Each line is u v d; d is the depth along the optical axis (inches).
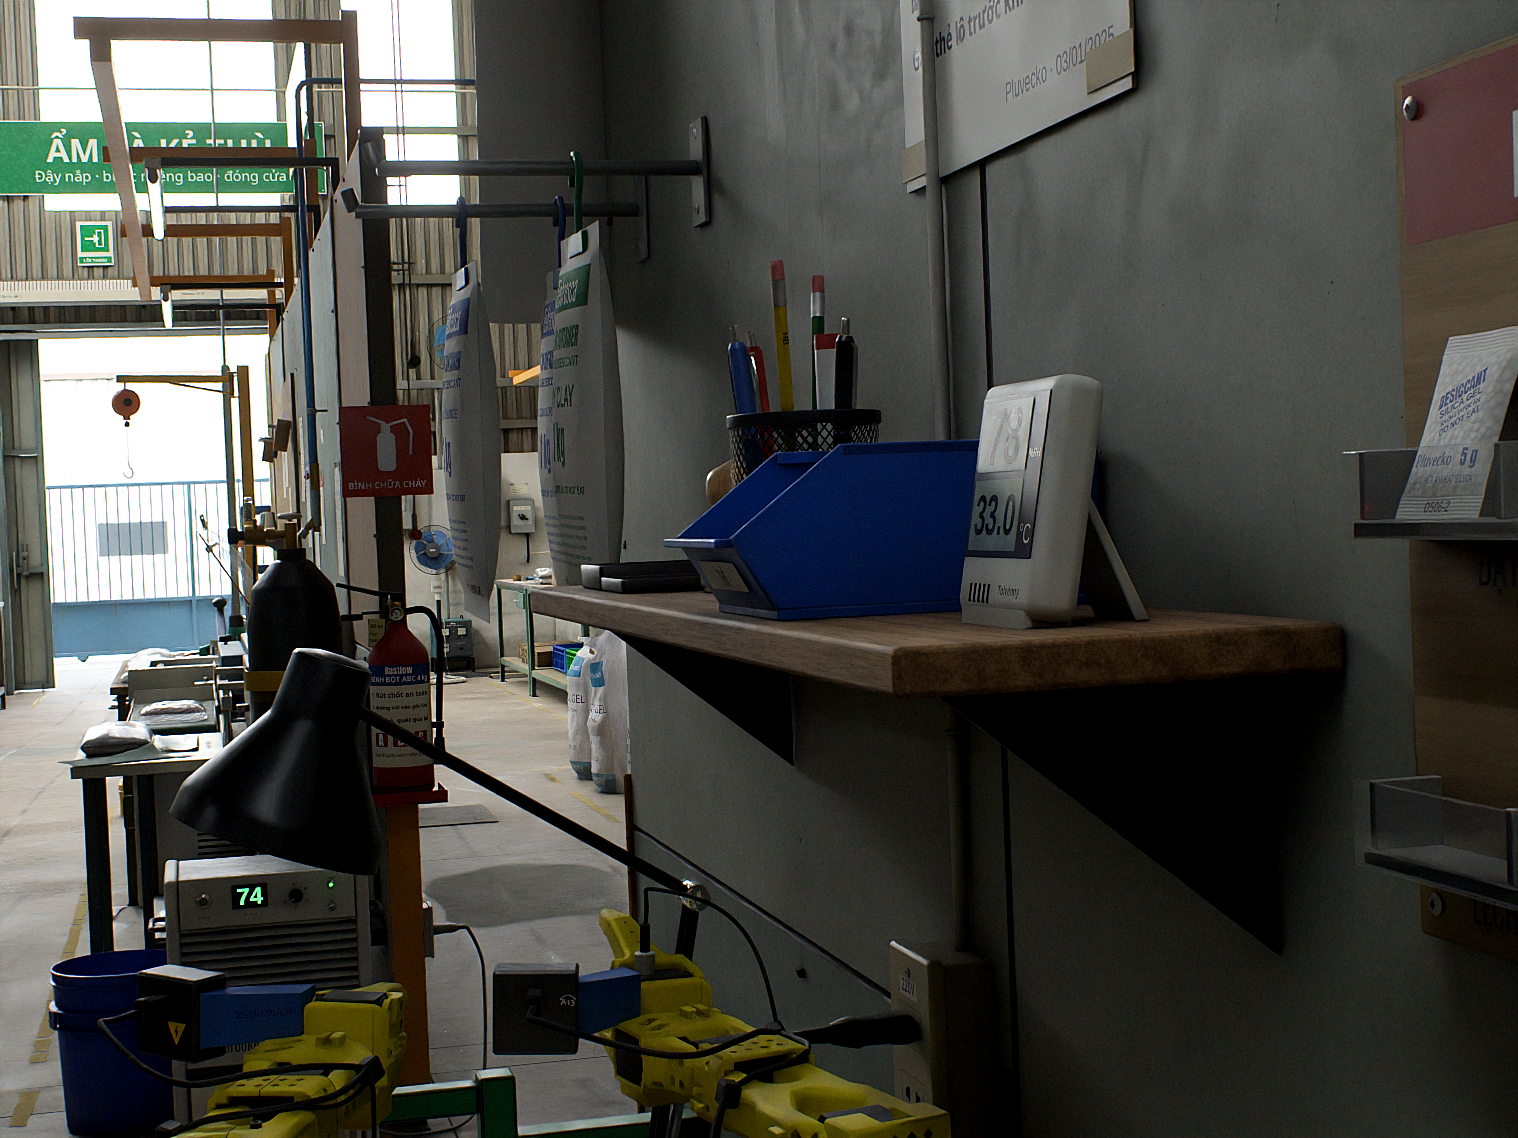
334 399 236.39
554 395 66.67
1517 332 25.67
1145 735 32.52
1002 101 42.32
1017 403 33.14
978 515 34.15
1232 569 34.15
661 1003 44.92
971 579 34.18
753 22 60.53
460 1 788.77
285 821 52.65
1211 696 32.77
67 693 747.82
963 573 34.56
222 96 767.80
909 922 50.69
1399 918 29.83
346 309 213.39
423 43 784.63
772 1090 39.64
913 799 49.99
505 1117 70.60
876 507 37.50
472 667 773.68
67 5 754.64
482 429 71.53
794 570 37.16
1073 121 39.37
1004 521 33.03
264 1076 40.77
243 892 172.78
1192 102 34.76
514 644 792.07
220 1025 43.44
